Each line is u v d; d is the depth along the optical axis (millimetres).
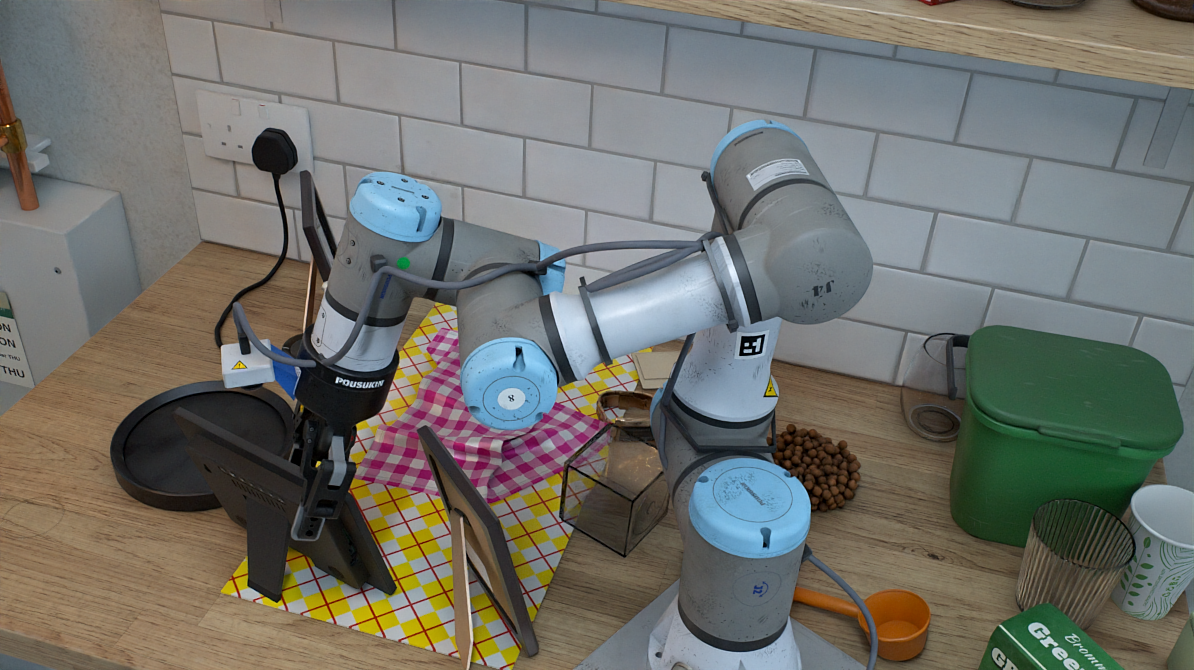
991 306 1243
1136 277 1178
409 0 1234
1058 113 1108
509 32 1222
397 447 1195
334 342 844
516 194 1334
